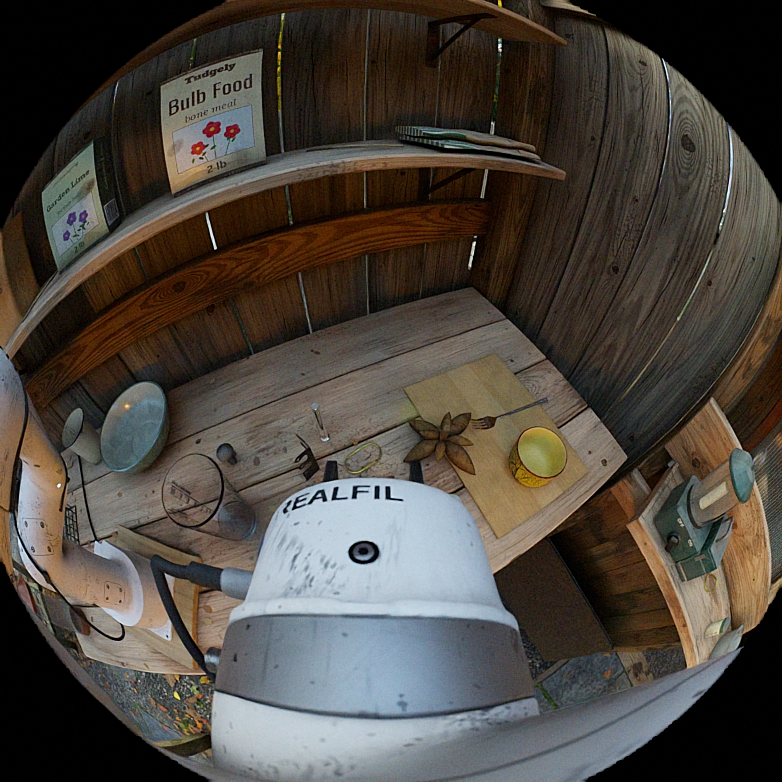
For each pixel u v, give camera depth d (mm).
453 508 91
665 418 437
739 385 217
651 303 398
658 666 555
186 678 616
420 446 456
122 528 332
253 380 554
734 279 201
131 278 357
